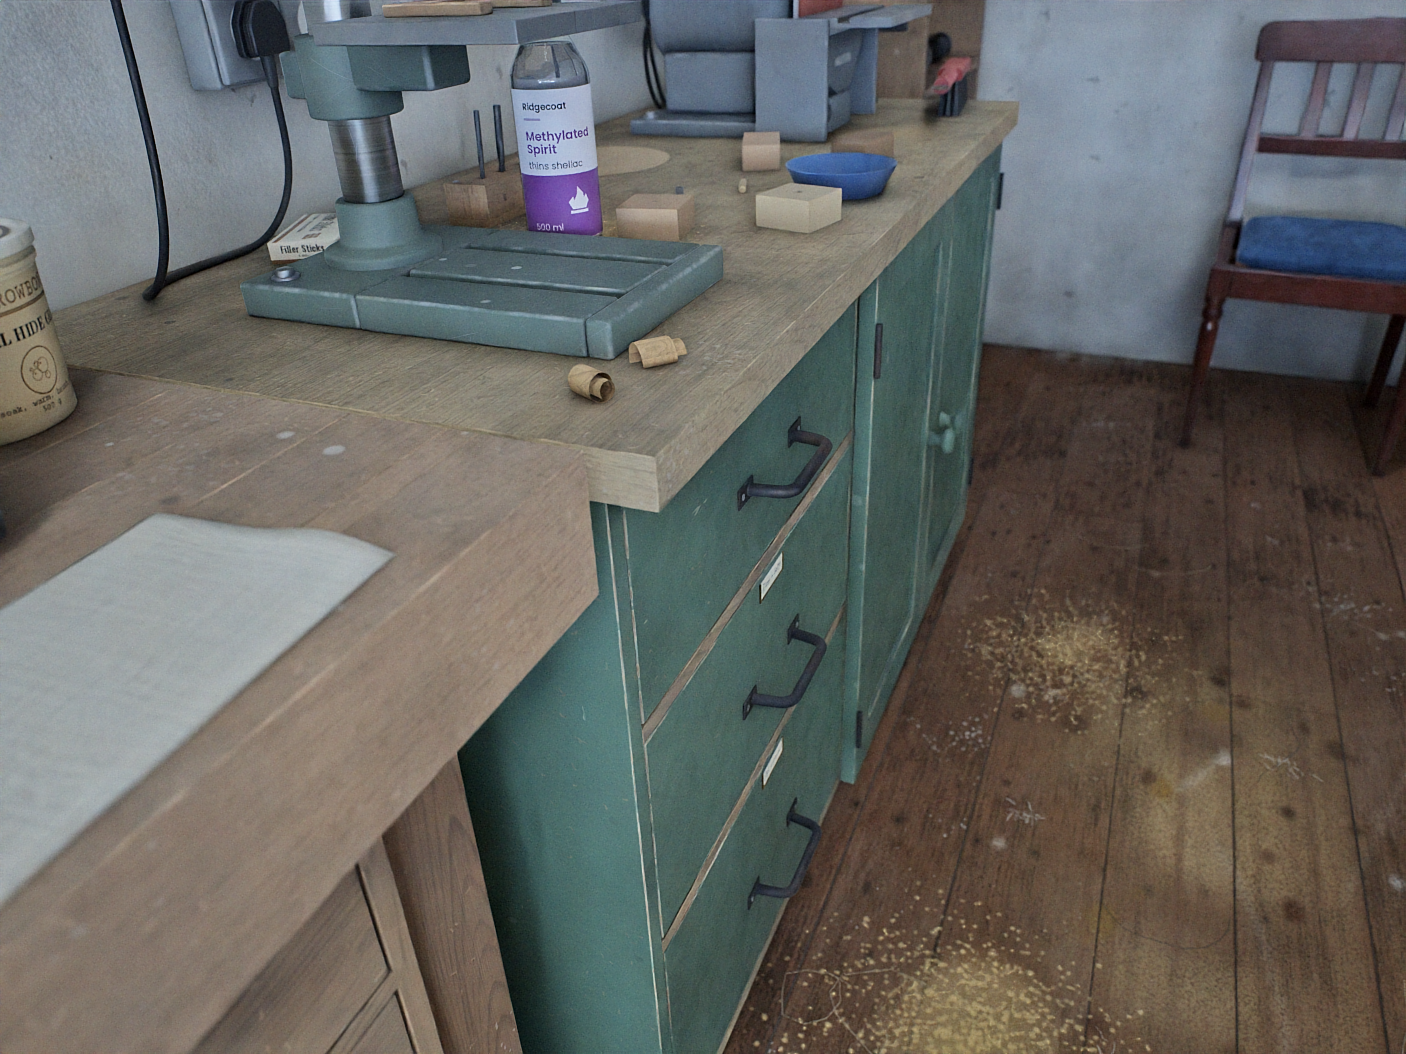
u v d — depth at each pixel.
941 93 1.377
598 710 0.689
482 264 0.801
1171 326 2.841
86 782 0.319
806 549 1.027
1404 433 2.440
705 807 0.867
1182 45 2.514
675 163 1.274
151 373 0.700
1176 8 2.483
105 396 0.612
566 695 0.695
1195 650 1.752
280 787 0.357
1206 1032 1.151
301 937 0.464
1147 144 2.649
